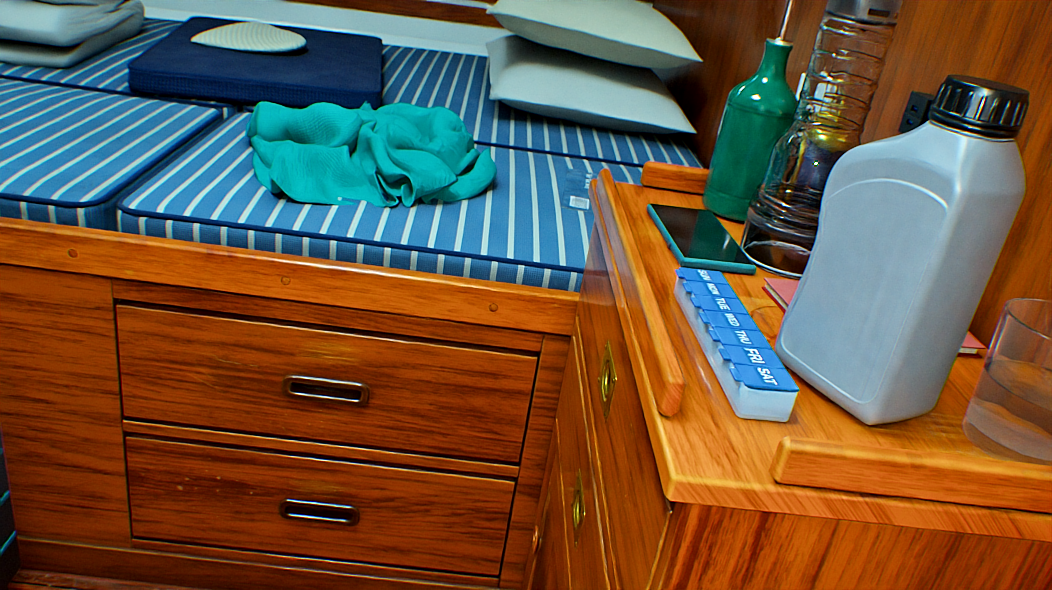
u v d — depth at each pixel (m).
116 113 1.344
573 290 1.069
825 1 1.138
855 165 0.519
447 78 1.943
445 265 1.052
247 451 1.145
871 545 0.491
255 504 1.183
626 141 1.671
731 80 1.539
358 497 1.179
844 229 0.531
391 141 1.168
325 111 1.170
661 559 0.505
